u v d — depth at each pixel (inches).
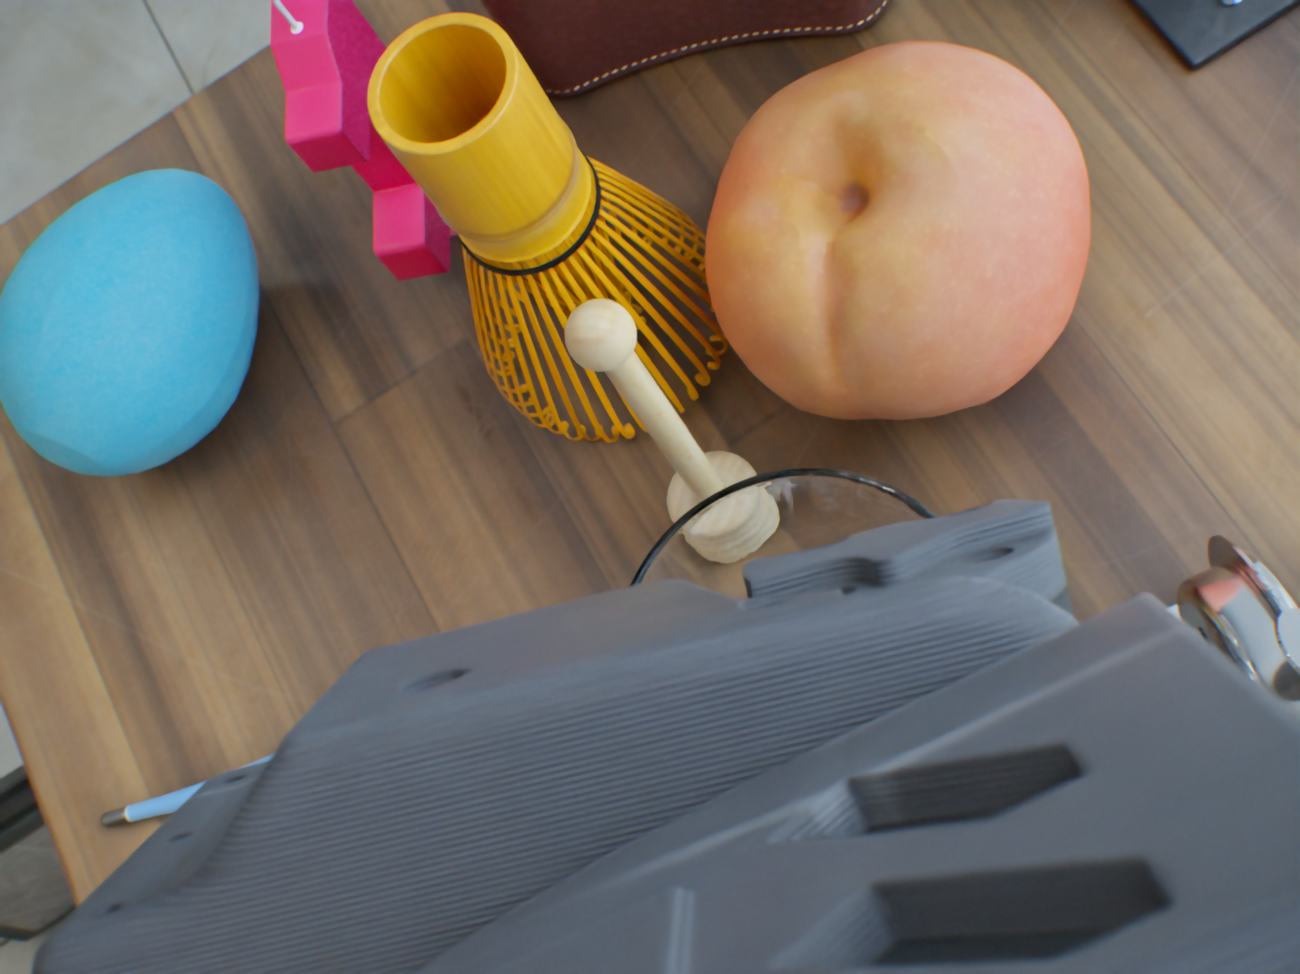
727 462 14.26
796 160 13.05
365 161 14.63
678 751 3.66
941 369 12.91
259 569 16.37
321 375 16.91
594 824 3.70
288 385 16.98
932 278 12.42
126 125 68.56
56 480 17.38
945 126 12.38
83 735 16.31
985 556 4.17
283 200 17.75
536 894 3.73
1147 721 2.73
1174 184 15.09
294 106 14.36
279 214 17.71
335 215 17.51
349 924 3.76
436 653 4.31
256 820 3.76
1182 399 14.43
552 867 3.72
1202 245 14.83
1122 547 14.16
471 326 16.62
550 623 4.32
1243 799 2.30
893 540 4.26
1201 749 2.52
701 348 15.85
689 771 3.67
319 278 17.30
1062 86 15.71
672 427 12.70
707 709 3.65
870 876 2.68
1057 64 15.80
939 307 12.52
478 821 3.71
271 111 18.19
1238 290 14.61
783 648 3.64
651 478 15.55
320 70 14.30
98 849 15.86
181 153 18.34
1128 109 15.45
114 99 69.19
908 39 16.32
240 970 3.79
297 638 16.01
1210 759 2.47
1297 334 14.35
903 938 2.65
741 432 15.45
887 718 3.43
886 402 13.34
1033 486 14.54
